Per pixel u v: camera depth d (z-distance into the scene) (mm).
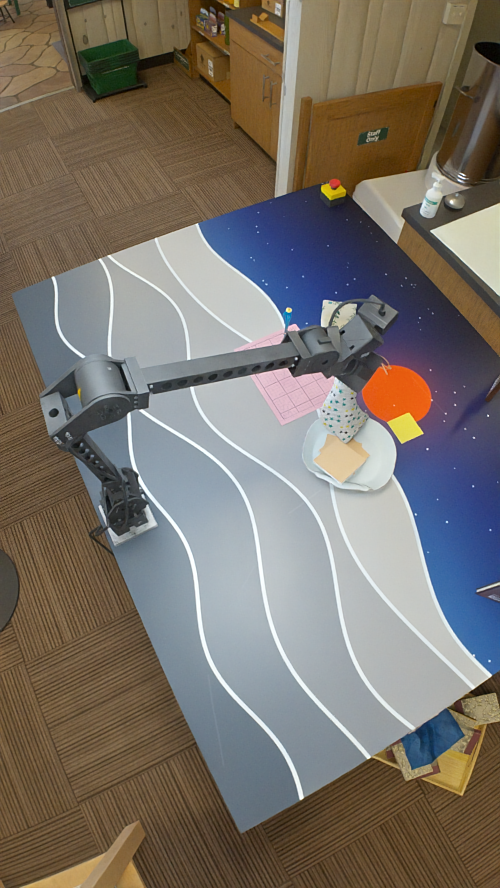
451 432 1294
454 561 1146
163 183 3042
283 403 1326
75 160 3172
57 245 2797
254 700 1017
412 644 1065
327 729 992
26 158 3202
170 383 747
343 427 1183
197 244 1589
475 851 1545
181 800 1636
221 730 991
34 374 2400
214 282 1516
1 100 3610
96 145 3248
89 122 3390
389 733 987
